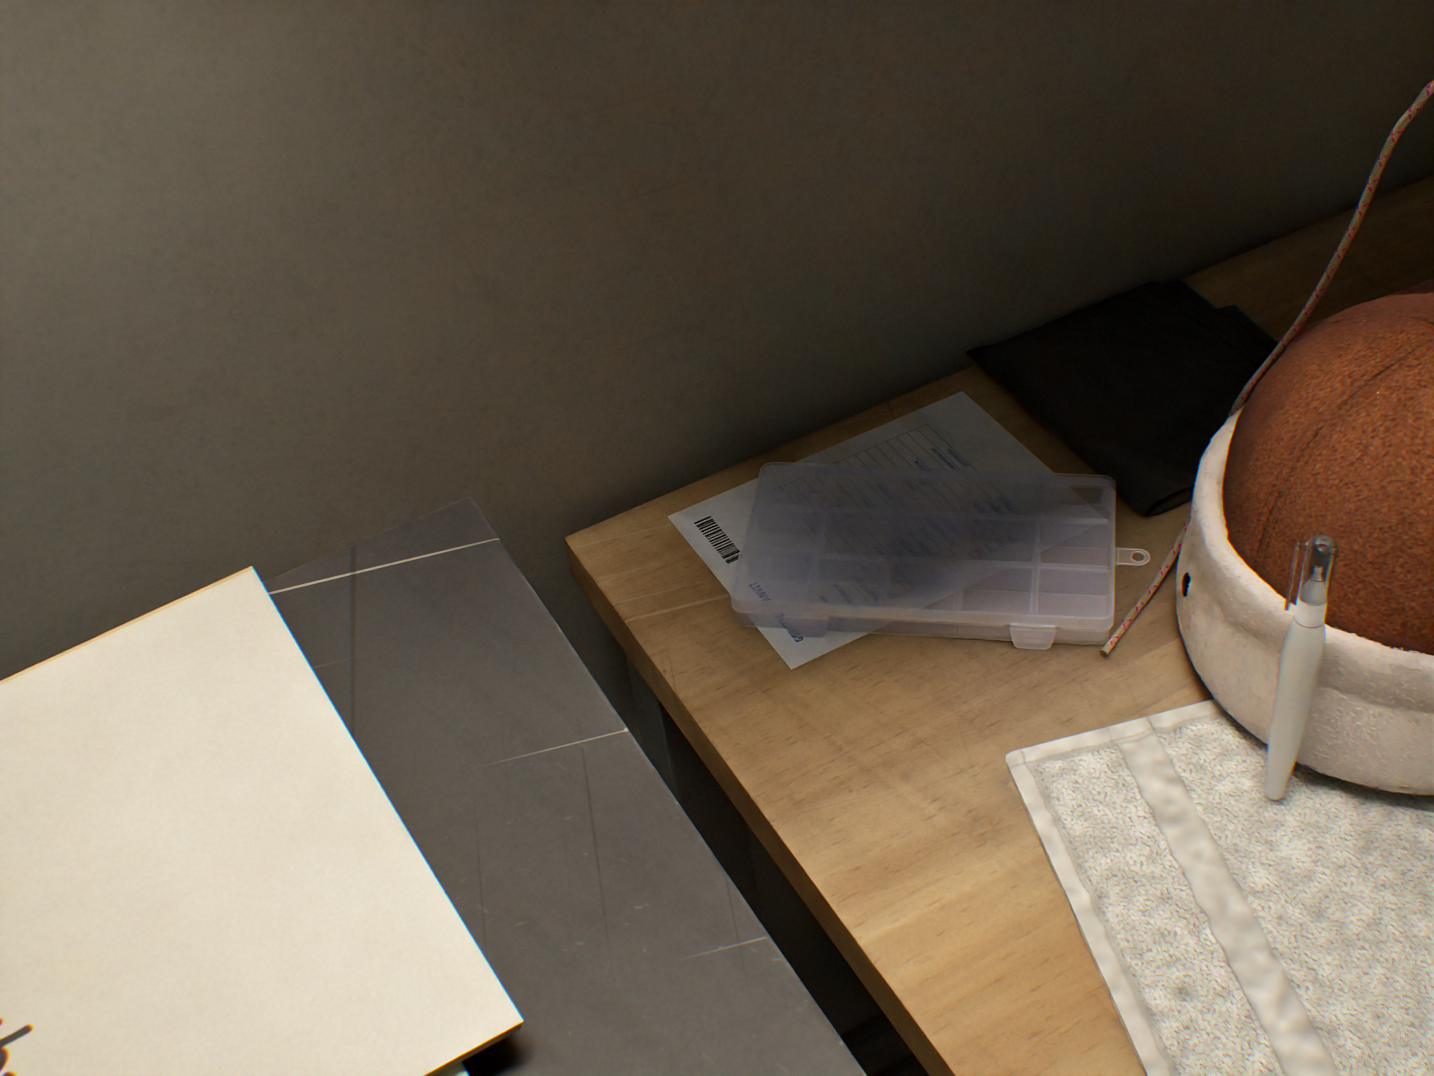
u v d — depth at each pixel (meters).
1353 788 0.674
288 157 0.670
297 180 0.678
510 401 0.797
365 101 0.673
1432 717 0.631
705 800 0.904
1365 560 0.619
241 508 0.756
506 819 0.491
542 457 0.826
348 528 0.792
